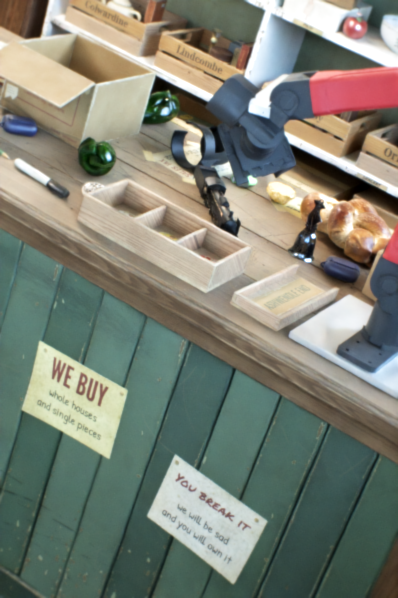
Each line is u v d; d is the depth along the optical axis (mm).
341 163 4047
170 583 2134
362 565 1917
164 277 1958
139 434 2080
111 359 2072
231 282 2012
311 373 1838
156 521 2107
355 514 1899
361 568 1920
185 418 2021
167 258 1971
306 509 1943
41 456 2214
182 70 4294
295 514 1957
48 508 2240
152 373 2031
